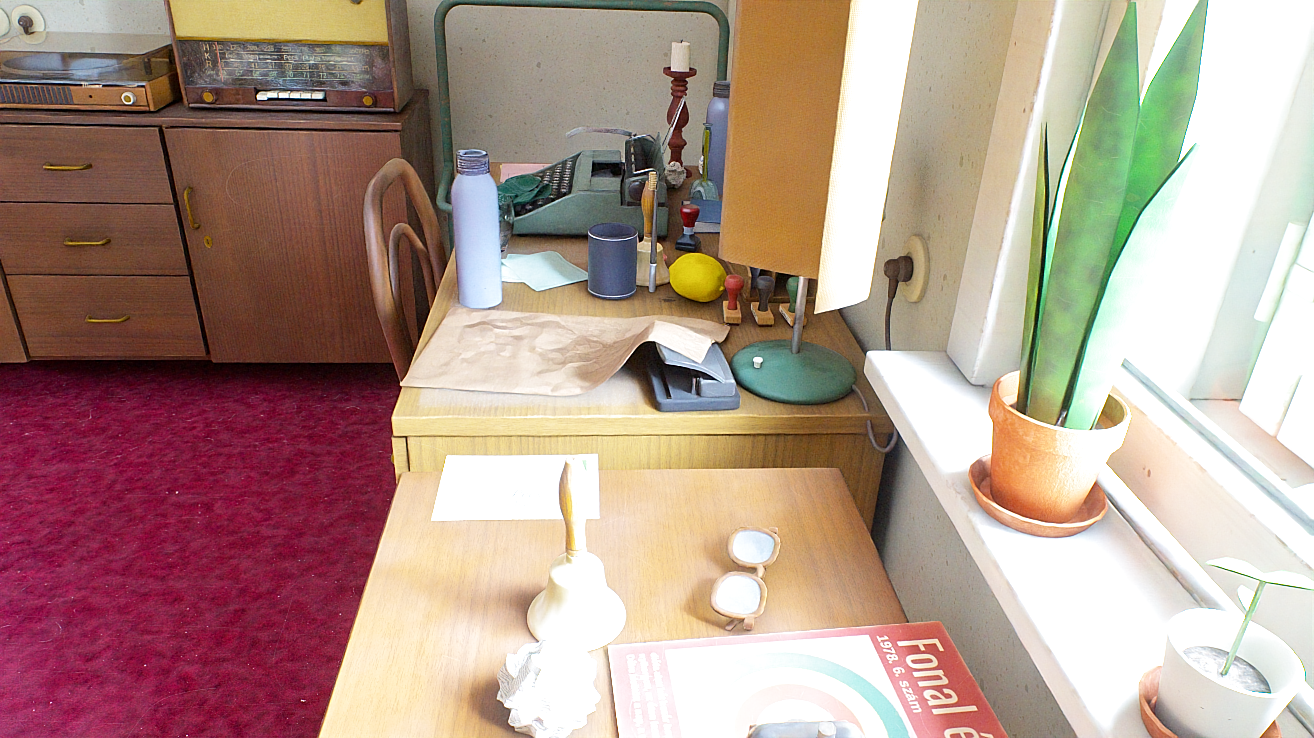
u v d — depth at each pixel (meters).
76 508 2.114
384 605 0.773
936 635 0.762
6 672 1.674
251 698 1.642
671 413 1.098
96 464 2.274
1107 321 0.629
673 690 0.698
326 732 0.656
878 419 1.117
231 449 2.356
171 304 2.370
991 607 0.911
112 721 1.586
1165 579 0.671
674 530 0.880
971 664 0.958
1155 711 0.552
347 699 0.683
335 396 2.620
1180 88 0.623
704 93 2.686
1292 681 0.503
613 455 1.119
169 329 2.401
